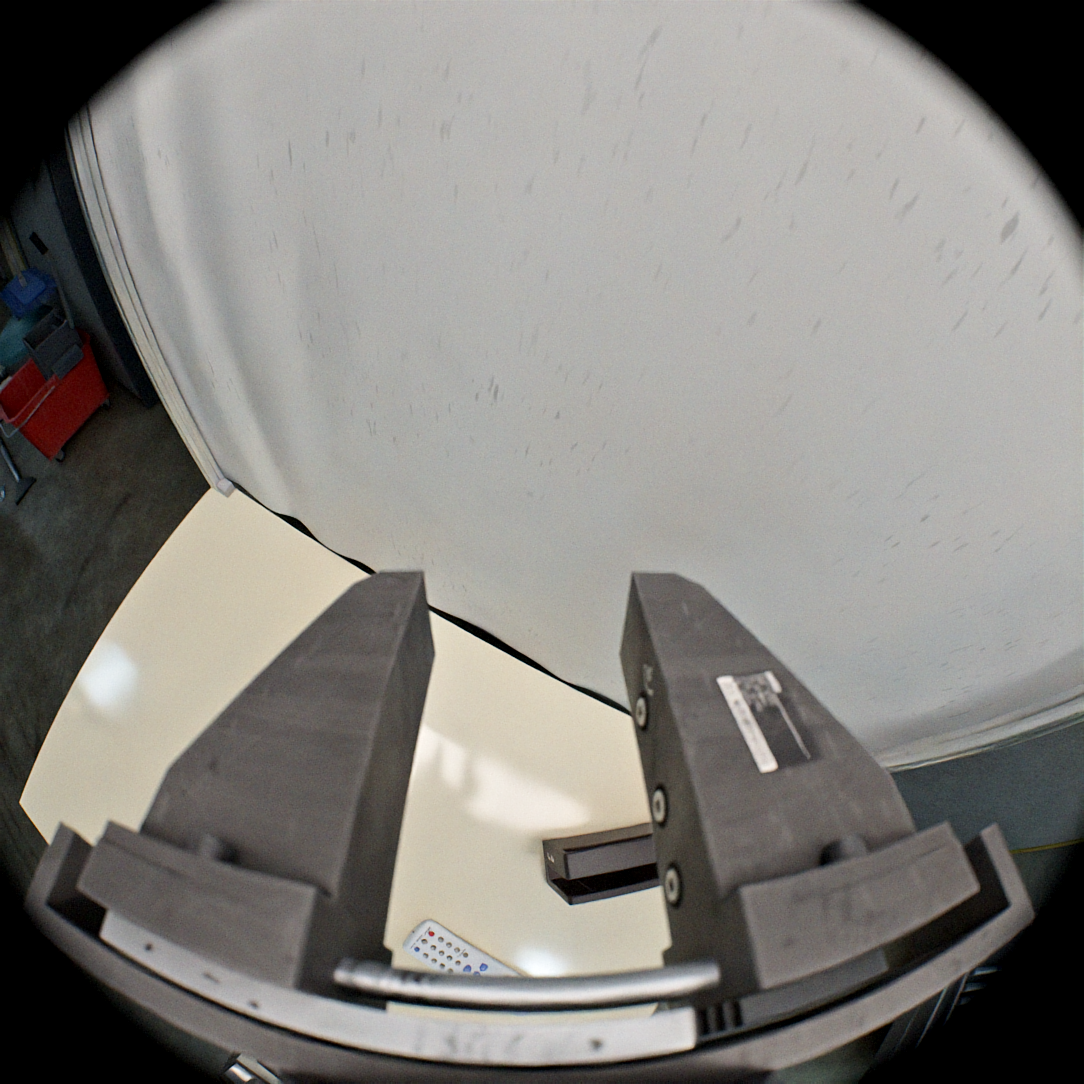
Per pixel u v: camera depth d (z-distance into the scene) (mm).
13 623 951
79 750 361
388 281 198
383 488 369
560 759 502
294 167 157
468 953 362
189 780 52
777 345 146
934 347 109
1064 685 163
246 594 515
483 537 371
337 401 302
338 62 103
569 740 514
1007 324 86
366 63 103
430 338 220
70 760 349
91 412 1322
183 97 122
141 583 484
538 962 381
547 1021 341
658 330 168
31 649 945
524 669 544
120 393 1481
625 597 333
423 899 399
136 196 192
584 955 391
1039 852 1165
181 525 534
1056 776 503
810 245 112
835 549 208
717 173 109
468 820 452
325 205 170
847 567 213
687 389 183
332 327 241
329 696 70
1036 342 82
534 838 454
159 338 350
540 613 434
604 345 187
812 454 171
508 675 537
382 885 58
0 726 773
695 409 189
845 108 70
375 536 462
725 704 70
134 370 1294
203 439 503
